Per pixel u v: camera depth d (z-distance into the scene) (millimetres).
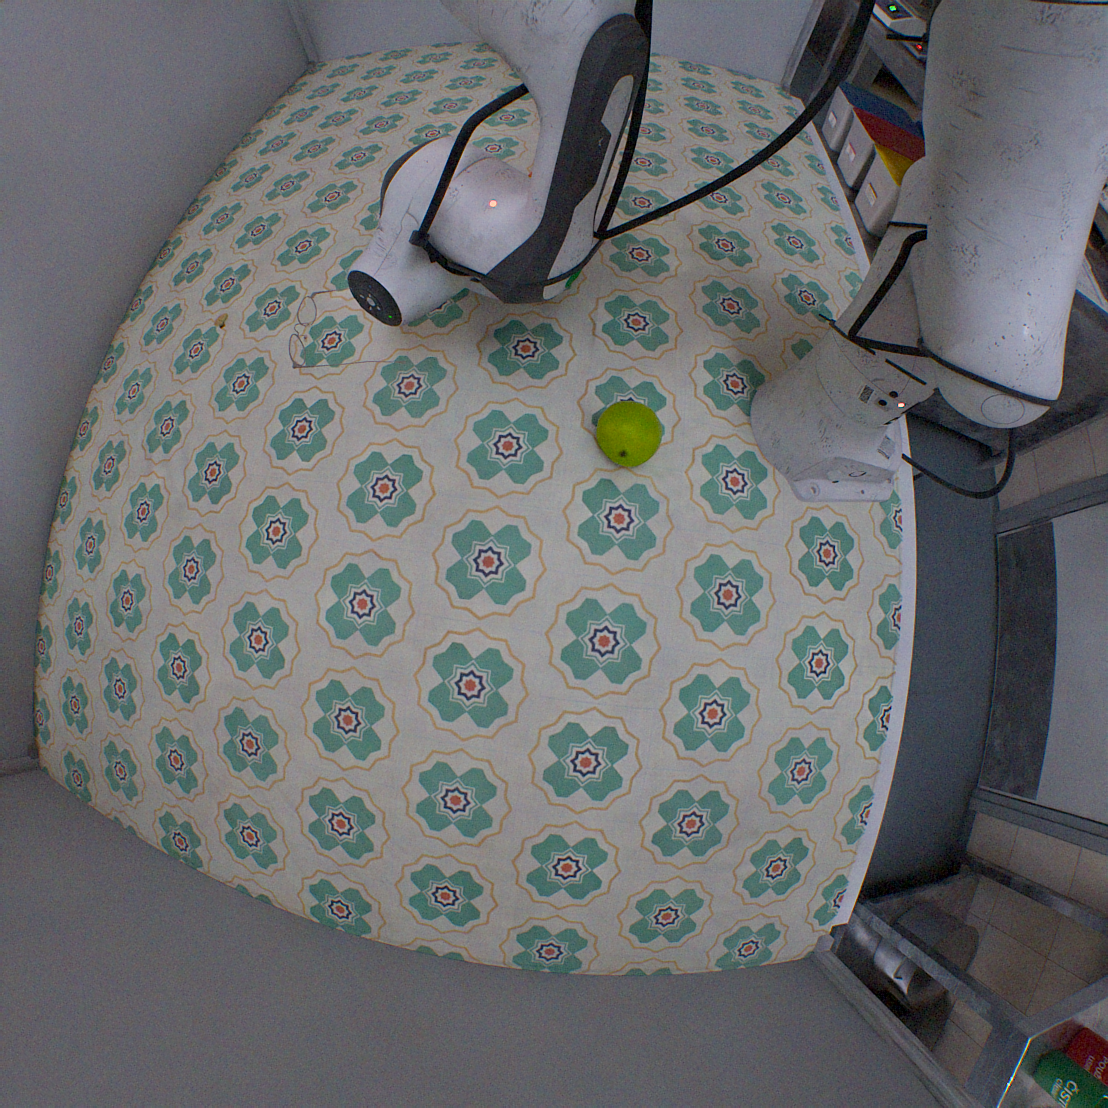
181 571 508
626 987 406
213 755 474
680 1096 221
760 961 430
